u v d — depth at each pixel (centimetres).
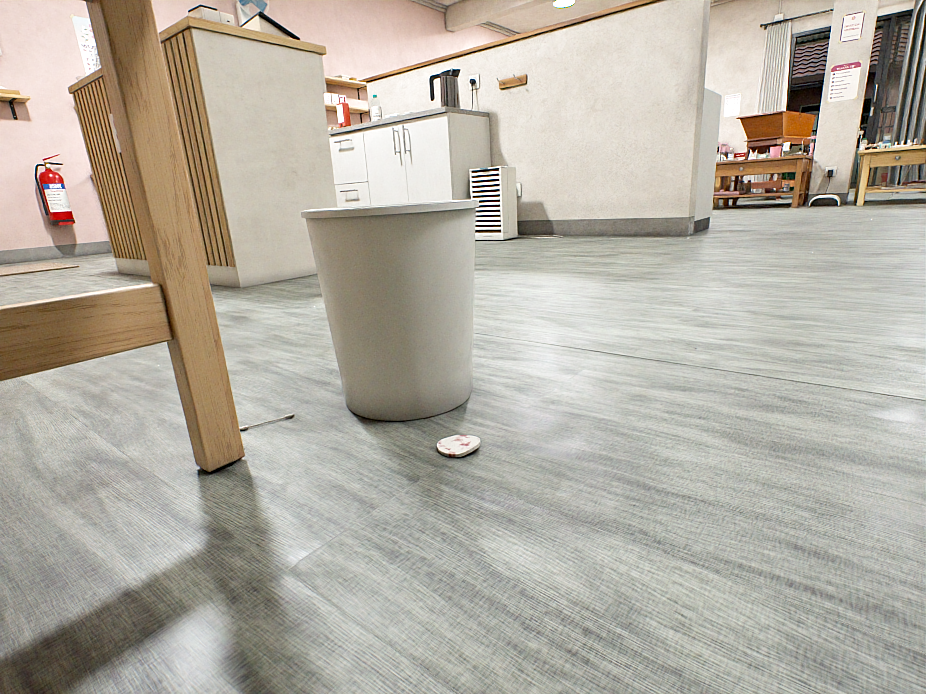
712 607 35.0
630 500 47.5
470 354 71.9
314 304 149.8
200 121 176.2
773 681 29.6
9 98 348.5
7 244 366.0
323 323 125.3
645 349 90.6
